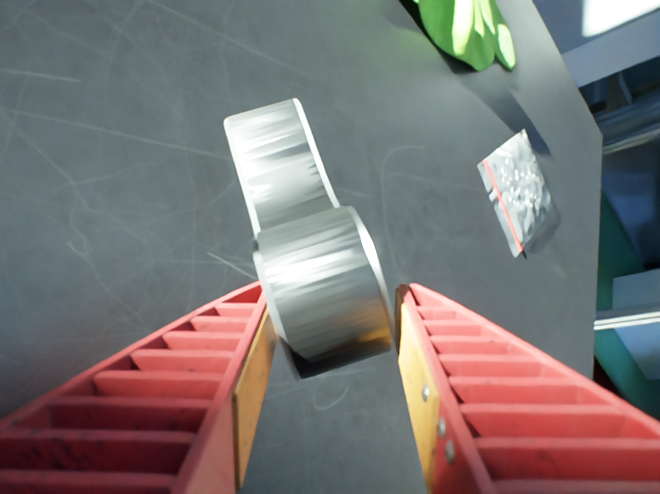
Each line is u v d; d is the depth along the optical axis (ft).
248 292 0.527
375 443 0.871
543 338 1.414
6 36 0.587
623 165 10.126
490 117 1.469
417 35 1.268
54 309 0.564
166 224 0.681
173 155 0.710
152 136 0.693
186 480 0.240
